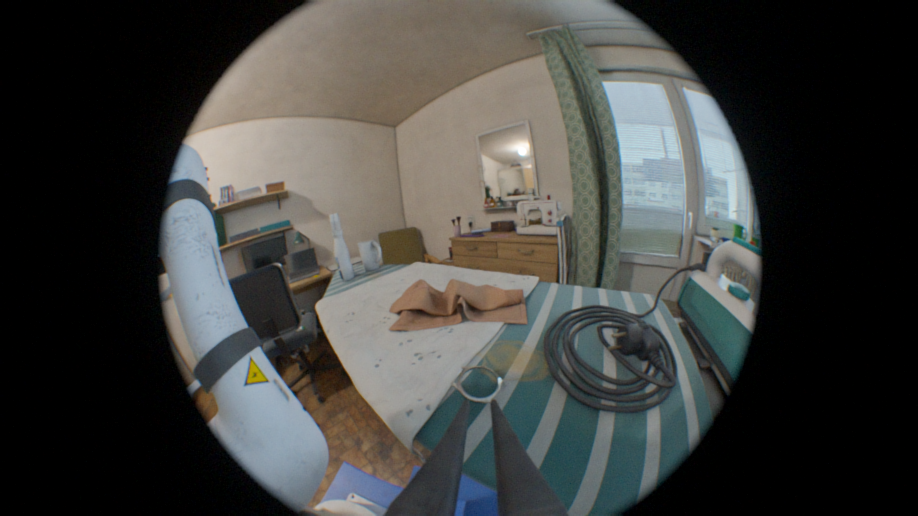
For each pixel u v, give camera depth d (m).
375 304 0.327
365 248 0.555
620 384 0.094
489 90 1.219
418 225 2.405
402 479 0.367
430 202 2.139
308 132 1.211
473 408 0.119
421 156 2.003
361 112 1.503
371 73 0.908
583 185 0.803
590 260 0.875
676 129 0.422
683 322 0.120
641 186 0.846
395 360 0.181
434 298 0.303
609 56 0.438
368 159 1.933
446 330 0.235
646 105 0.522
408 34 0.561
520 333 0.210
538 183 1.318
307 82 0.656
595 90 0.526
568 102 0.663
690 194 0.532
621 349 0.128
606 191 0.848
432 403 0.124
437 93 1.477
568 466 0.050
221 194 0.532
